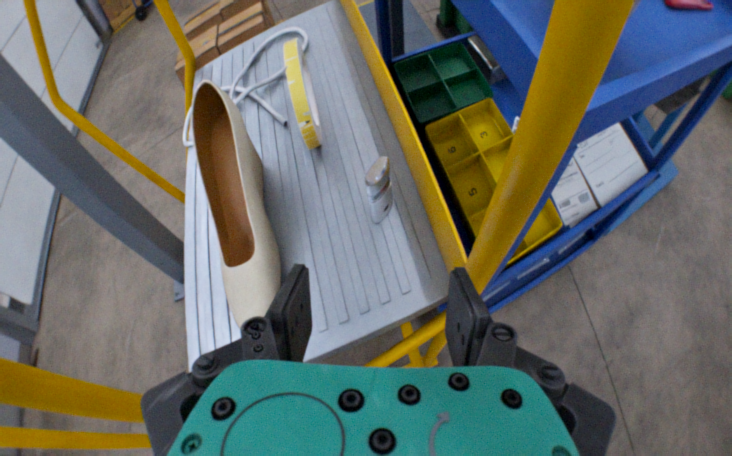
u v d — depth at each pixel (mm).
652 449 658
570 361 860
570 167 555
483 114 636
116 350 1102
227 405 60
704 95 332
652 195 905
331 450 51
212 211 335
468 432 54
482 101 612
